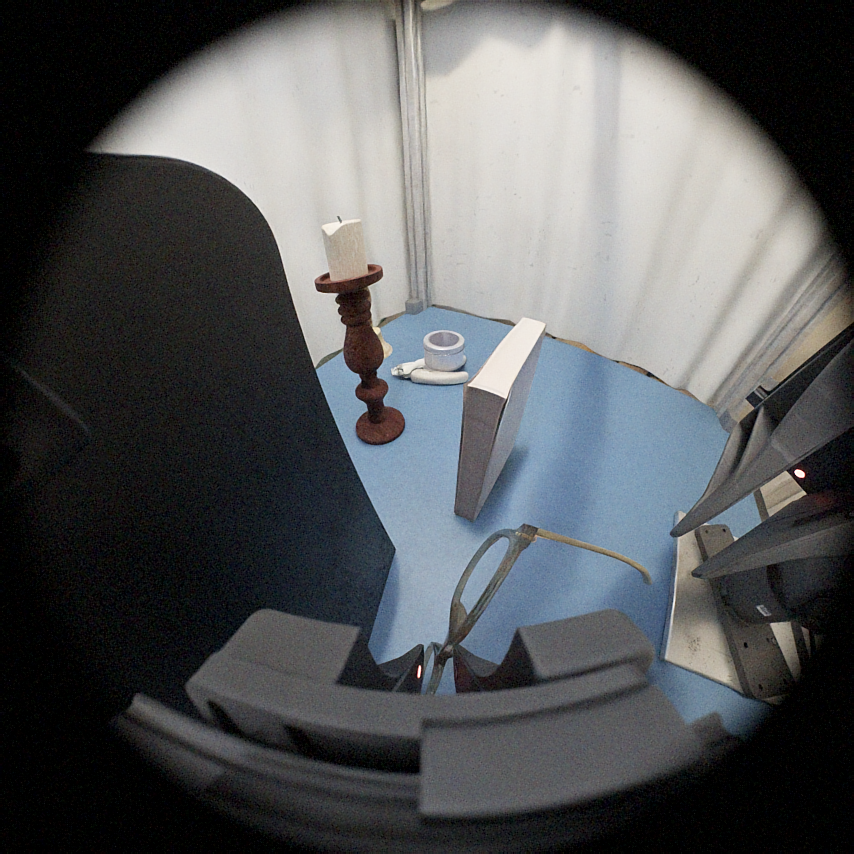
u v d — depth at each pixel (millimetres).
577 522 275
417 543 271
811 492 54
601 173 295
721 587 164
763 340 277
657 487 293
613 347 507
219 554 53
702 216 244
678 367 428
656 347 457
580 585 223
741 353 312
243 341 58
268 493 76
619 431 372
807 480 55
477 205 462
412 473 335
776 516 59
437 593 232
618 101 199
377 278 222
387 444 369
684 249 297
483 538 272
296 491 92
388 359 524
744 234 210
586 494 300
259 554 70
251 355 62
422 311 698
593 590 216
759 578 128
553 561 246
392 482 326
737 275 250
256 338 62
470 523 285
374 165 386
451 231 557
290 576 87
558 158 315
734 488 60
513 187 404
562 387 451
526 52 201
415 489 318
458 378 446
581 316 530
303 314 448
